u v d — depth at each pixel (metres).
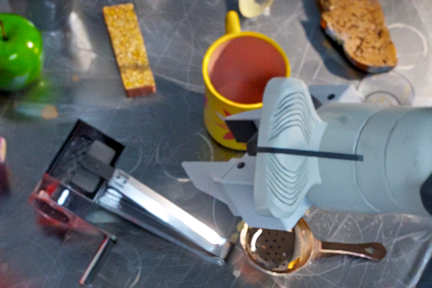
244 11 1.410
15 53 1.305
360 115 0.826
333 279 1.309
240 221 1.326
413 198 0.786
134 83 1.363
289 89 0.811
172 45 1.398
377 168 0.800
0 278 1.287
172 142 1.355
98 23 1.402
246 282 1.302
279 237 1.319
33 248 1.301
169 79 1.382
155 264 1.303
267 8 1.423
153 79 1.381
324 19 1.405
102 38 1.396
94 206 1.322
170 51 1.395
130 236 1.313
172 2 1.418
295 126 0.817
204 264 1.306
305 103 0.822
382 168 0.796
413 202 0.790
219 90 1.366
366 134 0.810
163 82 1.380
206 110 1.323
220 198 0.932
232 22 1.312
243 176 0.870
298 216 0.876
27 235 1.306
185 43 1.400
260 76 1.354
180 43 1.399
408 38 1.419
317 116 0.833
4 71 1.311
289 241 1.320
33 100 1.363
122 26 1.387
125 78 1.363
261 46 1.304
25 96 1.364
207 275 1.302
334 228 1.330
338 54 1.406
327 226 1.330
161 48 1.396
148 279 1.297
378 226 1.334
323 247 1.310
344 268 1.314
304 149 0.826
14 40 1.308
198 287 1.297
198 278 1.300
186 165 0.949
